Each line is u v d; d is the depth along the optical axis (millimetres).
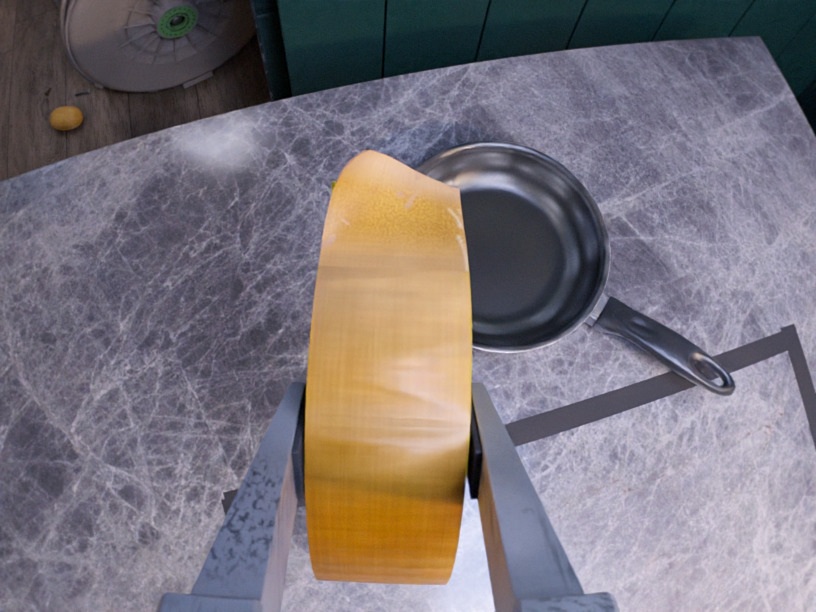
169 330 556
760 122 664
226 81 1568
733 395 570
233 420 538
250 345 557
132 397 537
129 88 1427
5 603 474
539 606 107
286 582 503
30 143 1493
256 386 548
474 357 566
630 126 645
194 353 552
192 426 534
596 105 650
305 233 589
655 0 767
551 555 122
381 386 161
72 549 495
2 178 1461
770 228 624
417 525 166
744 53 694
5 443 516
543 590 114
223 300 567
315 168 608
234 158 607
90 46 1228
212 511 515
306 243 586
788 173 647
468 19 786
